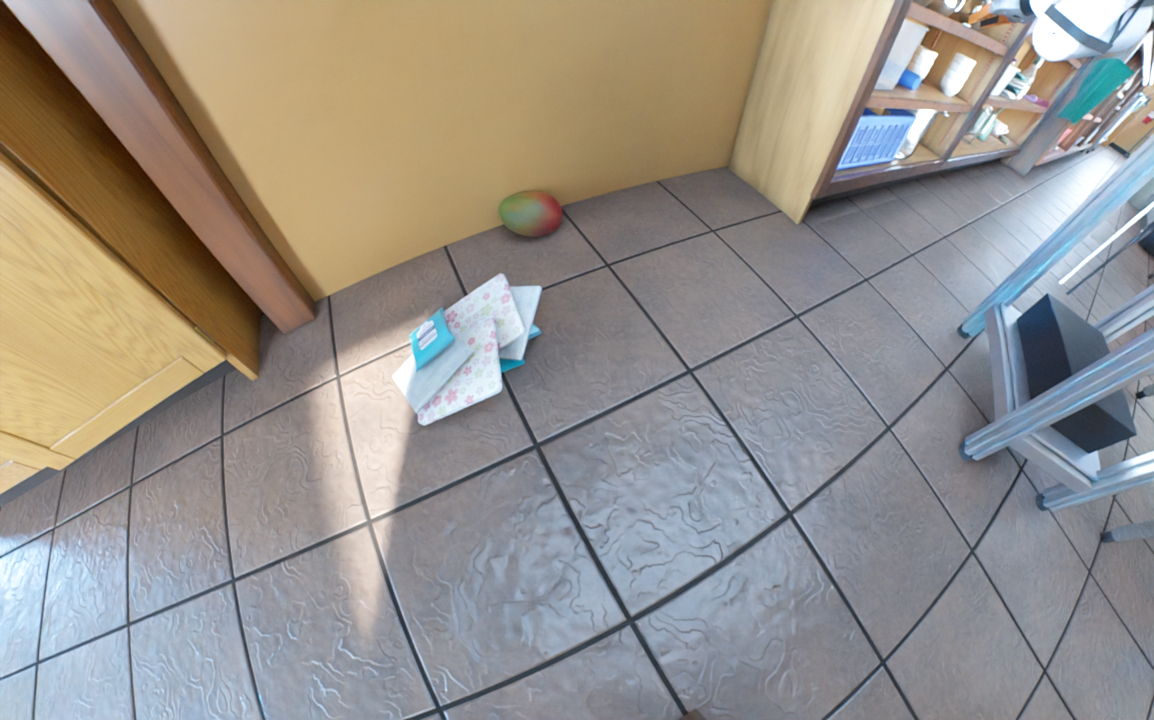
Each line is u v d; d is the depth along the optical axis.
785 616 0.477
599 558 0.528
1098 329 0.501
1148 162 0.285
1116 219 1.507
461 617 0.476
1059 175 1.743
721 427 0.634
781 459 0.604
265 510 0.530
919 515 0.543
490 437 0.618
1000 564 0.481
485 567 0.515
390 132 0.580
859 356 0.716
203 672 0.377
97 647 0.354
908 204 1.072
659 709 0.417
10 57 0.172
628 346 0.713
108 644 0.361
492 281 0.697
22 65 0.185
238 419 0.614
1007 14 0.432
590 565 0.521
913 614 0.458
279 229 0.595
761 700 0.416
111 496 0.502
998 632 0.420
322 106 0.477
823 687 0.417
